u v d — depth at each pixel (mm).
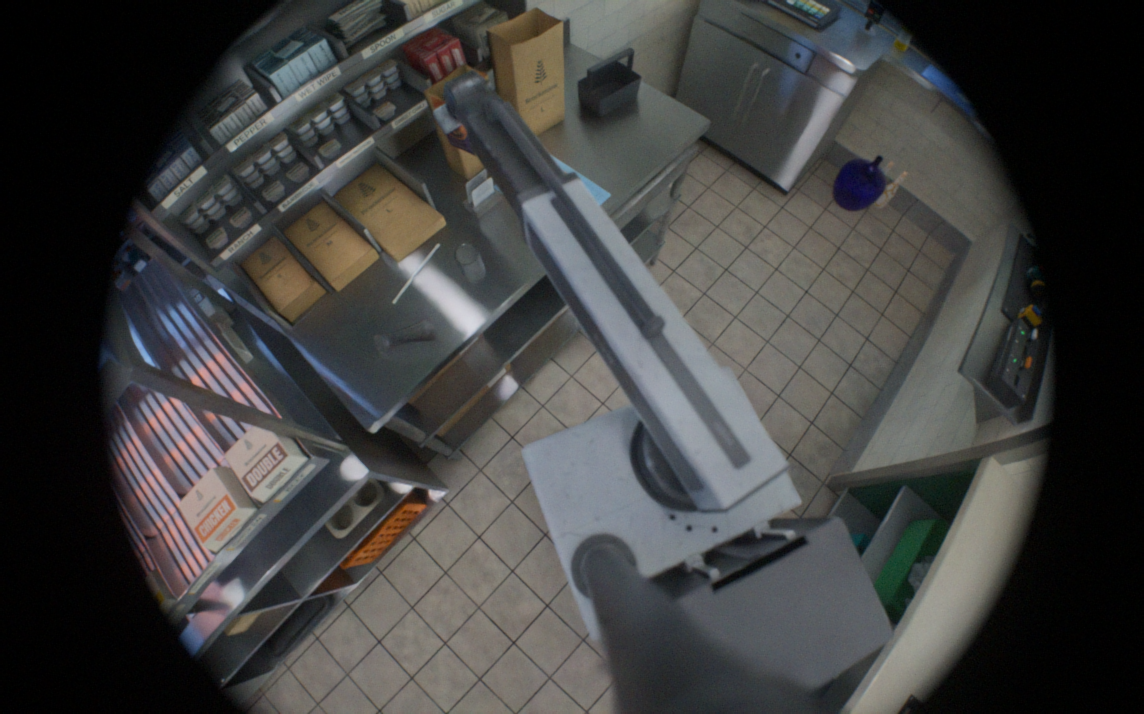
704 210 2379
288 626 1466
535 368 1838
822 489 1868
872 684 835
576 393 2010
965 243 2220
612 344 487
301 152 1029
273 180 1014
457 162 1252
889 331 2141
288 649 1429
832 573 460
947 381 1518
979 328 1065
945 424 1341
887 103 2018
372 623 1664
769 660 430
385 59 1085
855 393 2023
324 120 1026
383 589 1712
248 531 783
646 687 116
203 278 2218
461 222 1235
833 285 2228
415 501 1581
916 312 2184
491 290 1159
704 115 2315
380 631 1655
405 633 1656
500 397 1793
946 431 1308
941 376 1589
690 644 131
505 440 1932
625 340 482
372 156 1252
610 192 1277
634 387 489
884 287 2232
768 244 2308
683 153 1406
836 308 2181
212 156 751
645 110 1403
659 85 2336
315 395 1163
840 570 461
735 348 2096
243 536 778
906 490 1381
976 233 2130
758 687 84
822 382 2041
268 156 975
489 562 1759
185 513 722
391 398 1054
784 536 492
